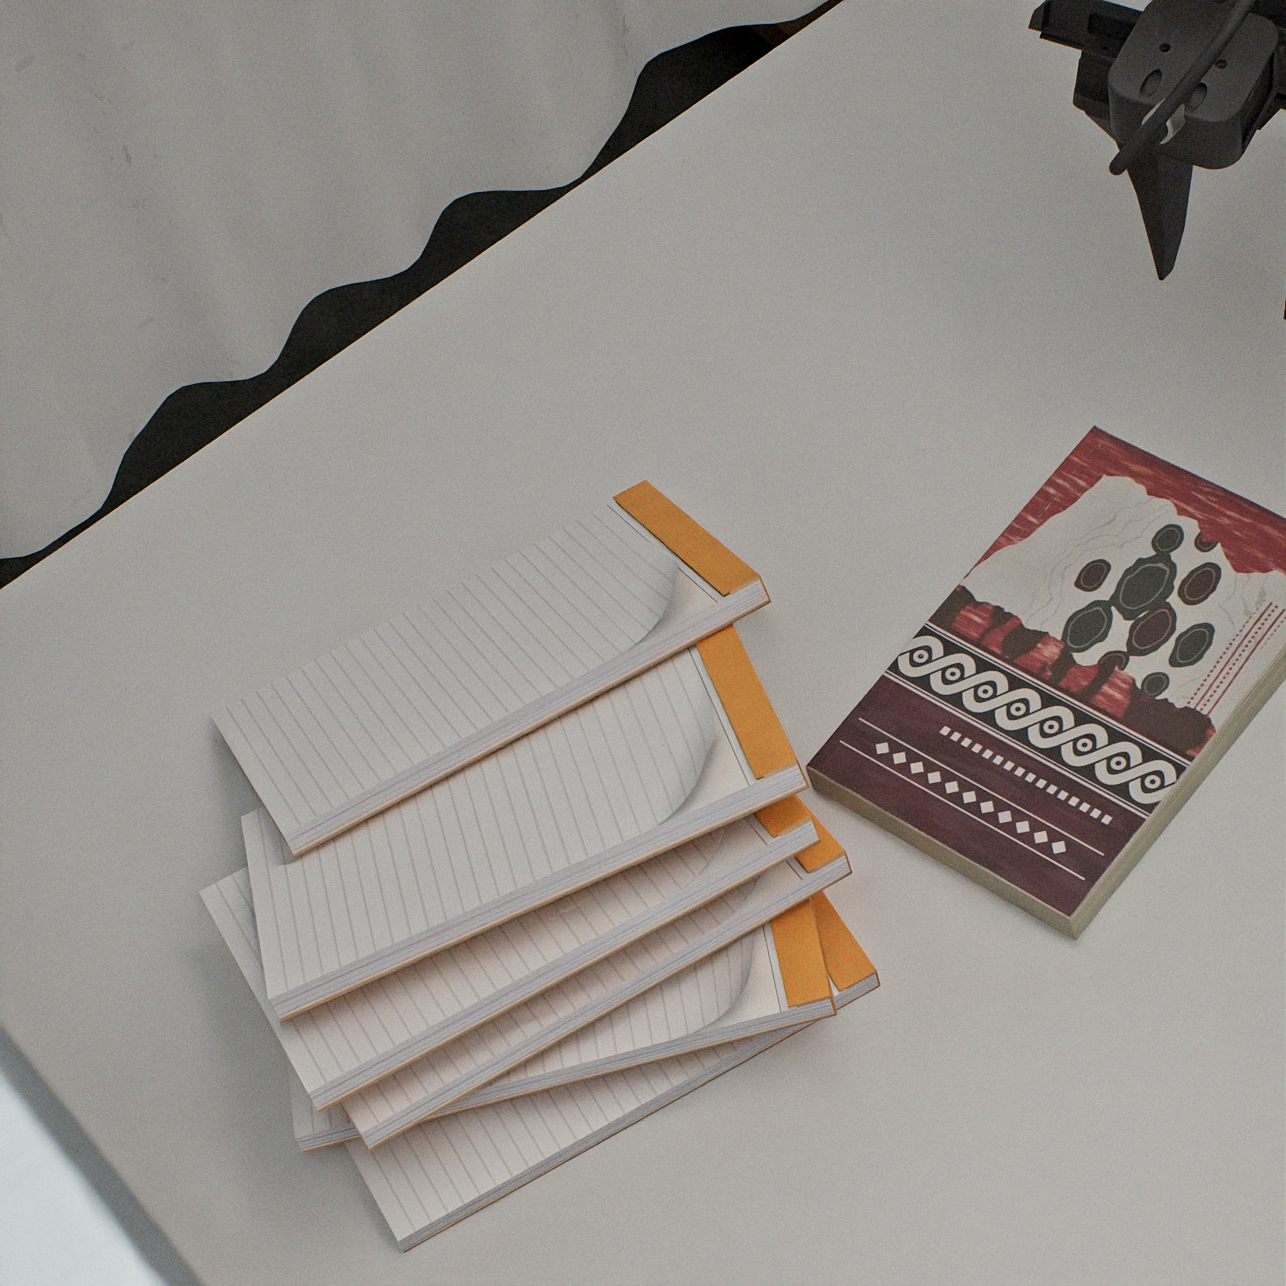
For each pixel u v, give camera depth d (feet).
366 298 8.725
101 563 5.015
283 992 4.145
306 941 4.225
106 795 4.801
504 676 4.511
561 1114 4.379
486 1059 4.231
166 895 4.699
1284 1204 4.184
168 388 5.146
